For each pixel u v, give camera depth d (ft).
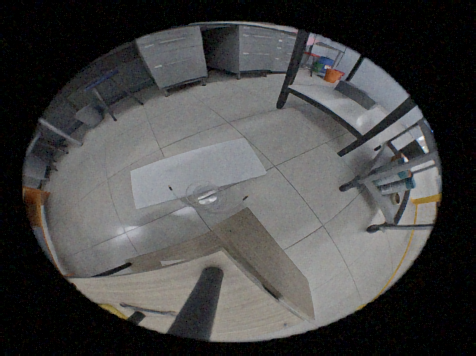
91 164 1.951
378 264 1.049
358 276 1.043
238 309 0.291
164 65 1.481
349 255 1.268
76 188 1.762
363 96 1.256
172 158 1.816
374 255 1.168
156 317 0.220
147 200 1.602
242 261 0.664
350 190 1.656
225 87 2.689
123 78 2.139
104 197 1.686
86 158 2.029
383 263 1.021
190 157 1.811
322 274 1.199
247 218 1.271
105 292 0.252
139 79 2.598
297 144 1.947
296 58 0.877
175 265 0.386
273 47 1.526
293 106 2.345
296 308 0.447
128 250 1.385
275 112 2.238
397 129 2.484
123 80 2.230
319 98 1.417
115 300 0.235
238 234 0.858
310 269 1.262
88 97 1.895
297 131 2.051
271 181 1.740
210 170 1.734
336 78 2.974
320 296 0.995
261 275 0.612
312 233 1.469
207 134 2.039
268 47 1.527
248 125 2.094
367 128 1.216
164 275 0.364
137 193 1.639
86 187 1.759
